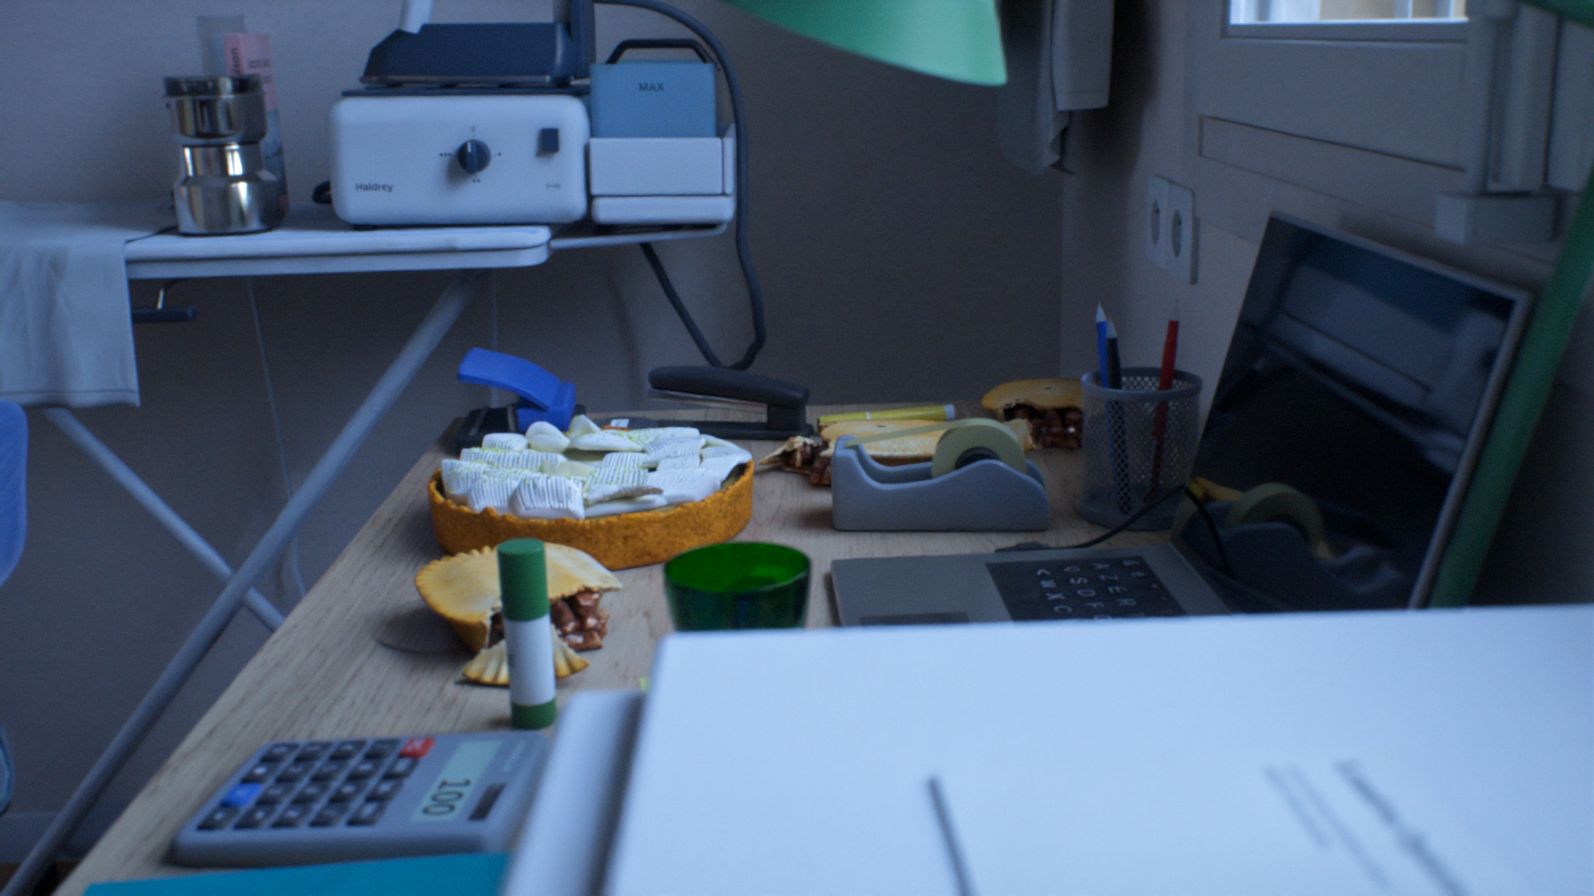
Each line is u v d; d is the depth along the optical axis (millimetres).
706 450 1129
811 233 1942
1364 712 396
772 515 1128
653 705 414
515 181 1521
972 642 449
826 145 1914
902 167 1922
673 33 1879
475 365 1327
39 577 2053
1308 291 868
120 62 1884
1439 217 709
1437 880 314
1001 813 346
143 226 1620
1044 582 943
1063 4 1391
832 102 1901
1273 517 849
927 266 1953
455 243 1503
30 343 1519
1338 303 826
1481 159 688
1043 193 1931
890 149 1916
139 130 1905
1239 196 1160
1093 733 389
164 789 741
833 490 1078
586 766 420
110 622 2070
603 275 1954
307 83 1892
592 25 1625
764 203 1932
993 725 395
